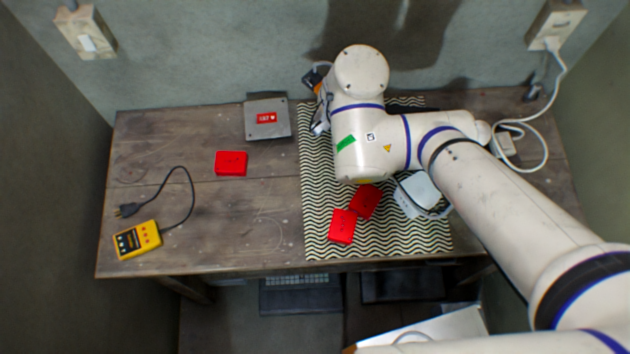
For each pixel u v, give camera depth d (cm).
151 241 100.1
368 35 96.5
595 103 104.3
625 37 93.3
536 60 108.5
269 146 111.9
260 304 170.3
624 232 97.3
